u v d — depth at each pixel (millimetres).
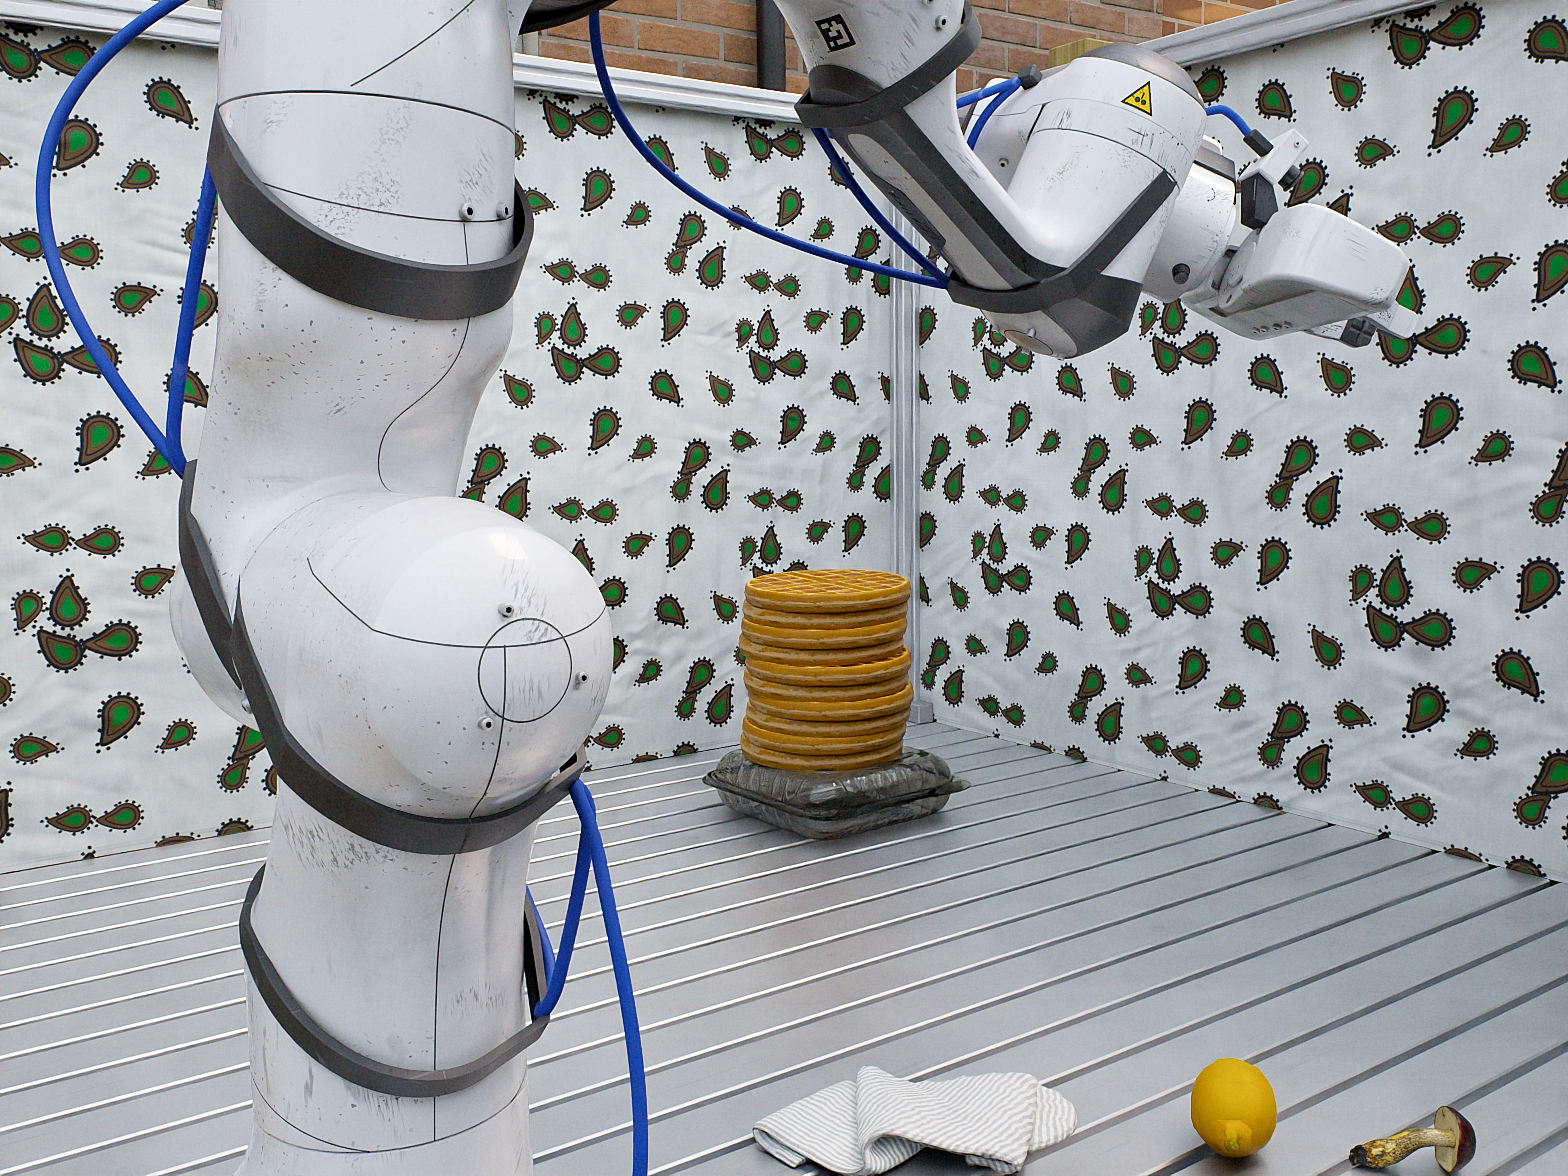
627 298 1696
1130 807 1546
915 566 1961
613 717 1740
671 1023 1016
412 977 528
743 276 1788
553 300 1640
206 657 557
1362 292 857
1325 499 1442
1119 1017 1008
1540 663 1278
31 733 1368
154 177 1383
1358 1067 928
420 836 491
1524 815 1302
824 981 1079
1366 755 1428
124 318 1380
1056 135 816
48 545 1360
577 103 1634
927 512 1944
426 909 520
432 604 454
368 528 486
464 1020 544
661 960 1125
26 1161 832
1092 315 808
